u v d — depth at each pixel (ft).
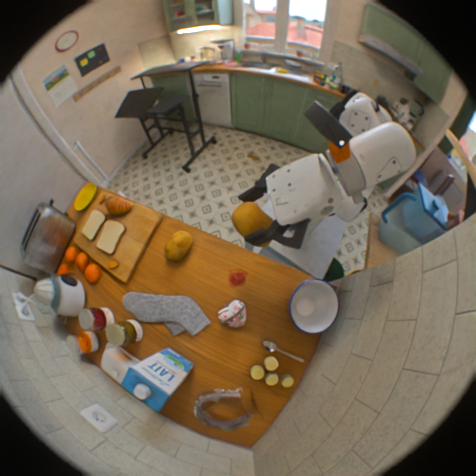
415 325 0.420
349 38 1.798
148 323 1.390
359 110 0.548
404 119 2.694
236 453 0.726
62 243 1.576
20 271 1.175
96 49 1.724
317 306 1.355
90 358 1.200
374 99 3.511
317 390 0.858
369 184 0.579
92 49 1.593
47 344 0.816
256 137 6.416
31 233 1.153
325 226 2.300
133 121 5.554
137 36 2.514
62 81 1.643
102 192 1.906
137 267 1.591
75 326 1.330
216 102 5.365
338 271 3.505
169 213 5.212
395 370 0.383
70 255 1.560
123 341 1.068
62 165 1.564
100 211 1.738
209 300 1.465
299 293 1.383
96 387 0.869
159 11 1.868
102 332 1.333
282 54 3.570
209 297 1.475
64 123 2.791
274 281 1.505
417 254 0.578
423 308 0.412
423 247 0.539
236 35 3.384
